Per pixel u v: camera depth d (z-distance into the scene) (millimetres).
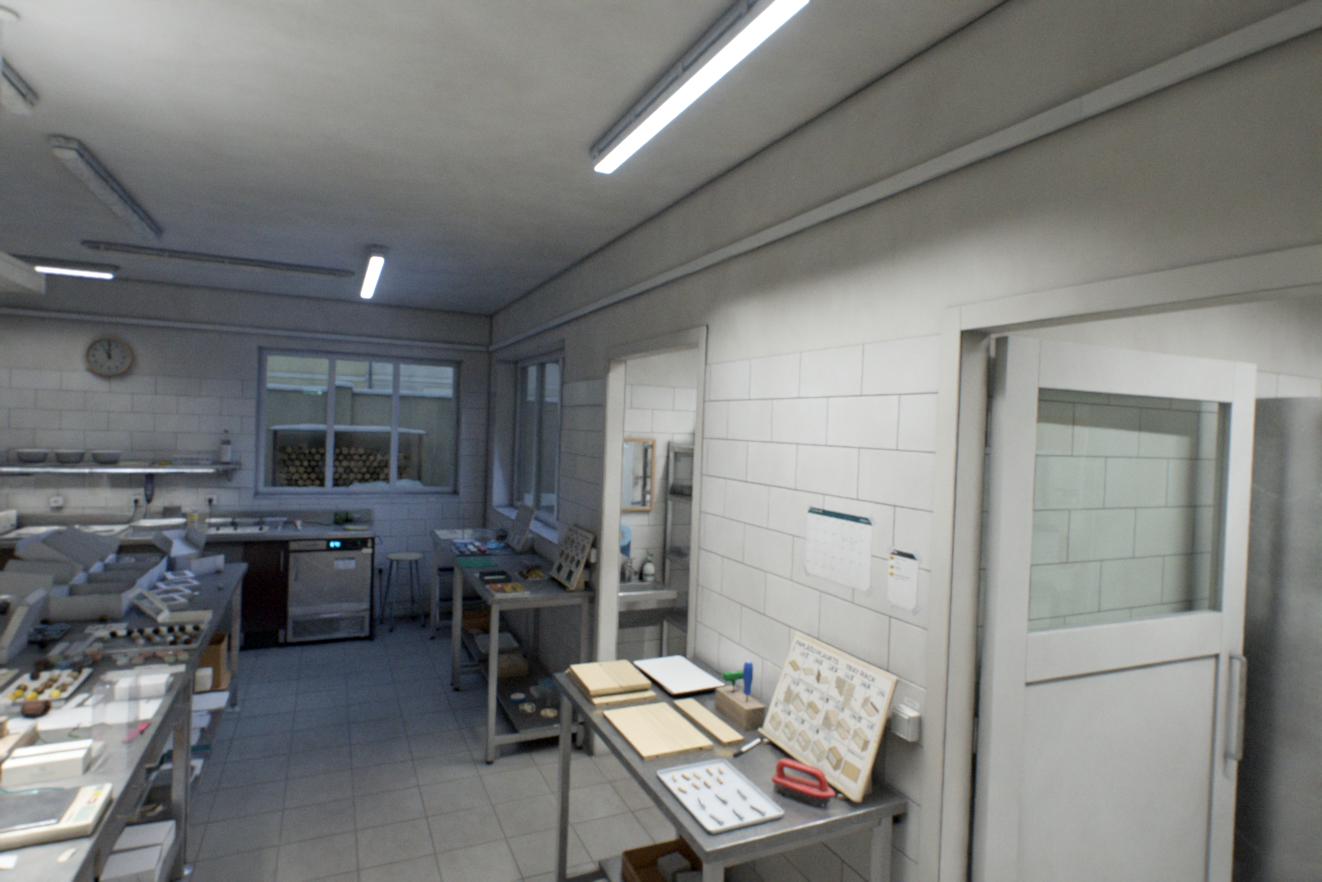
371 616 5777
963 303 1720
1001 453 1734
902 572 1872
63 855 1470
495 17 1772
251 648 5476
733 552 2651
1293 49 1138
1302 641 2101
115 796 1707
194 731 3465
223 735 4009
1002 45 1639
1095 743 1910
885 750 1912
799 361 2309
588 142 2537
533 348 5386
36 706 2107
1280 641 2149
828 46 1849
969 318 1689
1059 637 1826
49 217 3825
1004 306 1602
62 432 5422
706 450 2861
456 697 4679
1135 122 1361
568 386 4541
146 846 2473
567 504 4494
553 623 4699
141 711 2187
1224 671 2109
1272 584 2171
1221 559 2103
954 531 1727
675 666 2701
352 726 4186
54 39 1957
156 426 5674
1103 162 1415
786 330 2387
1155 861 2025
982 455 1760
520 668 4670
